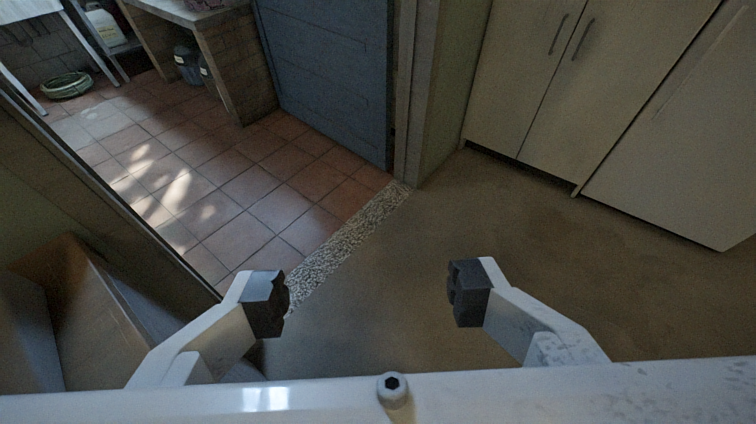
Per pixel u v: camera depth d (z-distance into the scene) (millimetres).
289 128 1904
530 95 1273
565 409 51
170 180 1630
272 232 1383
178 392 58
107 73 2229
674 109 1019
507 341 89
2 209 382
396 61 1367
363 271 1240
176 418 53
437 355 1026
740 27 827
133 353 330
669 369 56
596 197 1378
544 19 1082
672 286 1157
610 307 1113
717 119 967
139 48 2736
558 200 1452
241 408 54
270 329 96
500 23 1179
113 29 2211
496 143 1520
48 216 422
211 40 1529
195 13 1477
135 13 1978
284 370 1012
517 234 1333
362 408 53
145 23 2041
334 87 1491
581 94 1152
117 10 2328
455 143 1662
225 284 1222
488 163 1636
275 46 1658
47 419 54
